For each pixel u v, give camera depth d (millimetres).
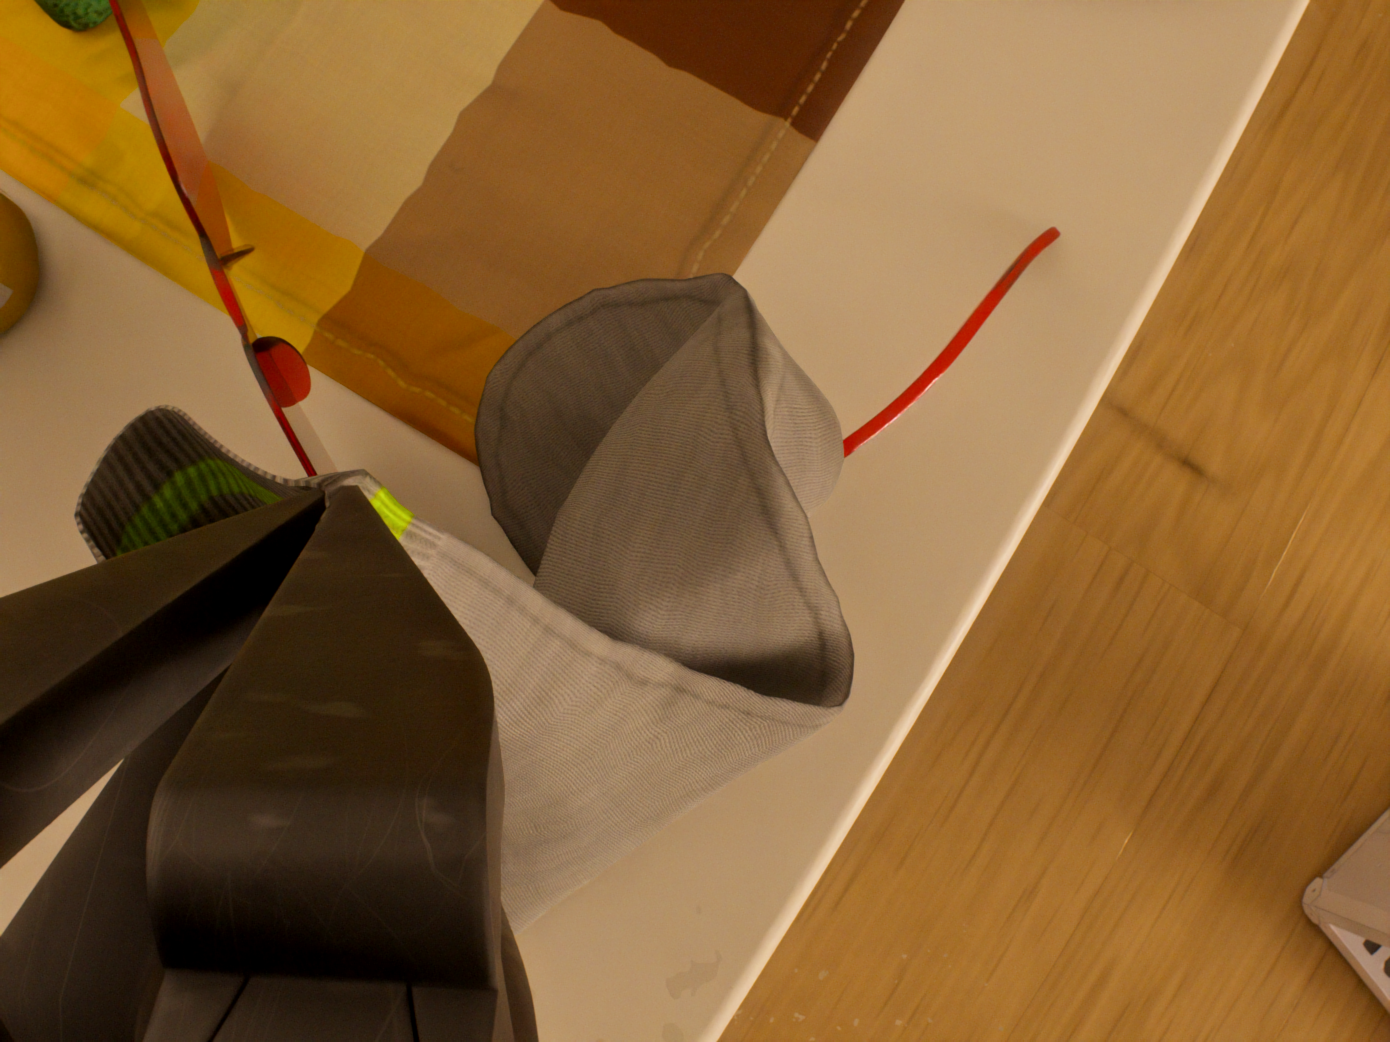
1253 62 256
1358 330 997
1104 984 952
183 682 109
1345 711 968
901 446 249
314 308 253
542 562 203
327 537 123
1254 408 993
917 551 247
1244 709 970
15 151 258
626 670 192
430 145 256
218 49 259
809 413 211
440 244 254
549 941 241
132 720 100
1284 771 965
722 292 242
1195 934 954
